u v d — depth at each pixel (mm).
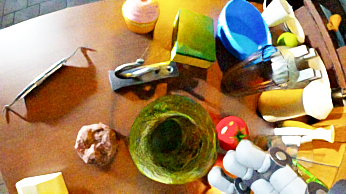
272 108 223
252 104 257
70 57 160
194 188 155
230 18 271
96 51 178
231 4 239
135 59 196
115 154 161
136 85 191
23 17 734
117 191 157
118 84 178
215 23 261
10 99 125
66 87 158
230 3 230
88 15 181
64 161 142
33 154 128
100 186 151
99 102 170
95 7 186
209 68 236
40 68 147
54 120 146
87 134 147
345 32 618
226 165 62
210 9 265
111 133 161
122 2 203
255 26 283
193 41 194
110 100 176
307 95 161
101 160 149
